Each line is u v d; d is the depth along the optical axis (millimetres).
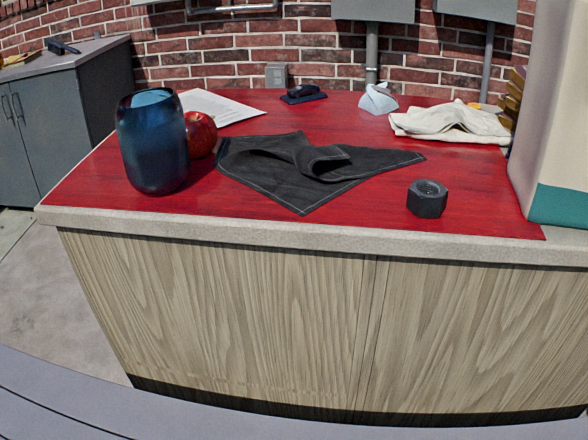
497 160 658
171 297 669
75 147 1828
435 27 1748
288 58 1962
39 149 1867
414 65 1881
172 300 674
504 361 651
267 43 1931
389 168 629
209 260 604
